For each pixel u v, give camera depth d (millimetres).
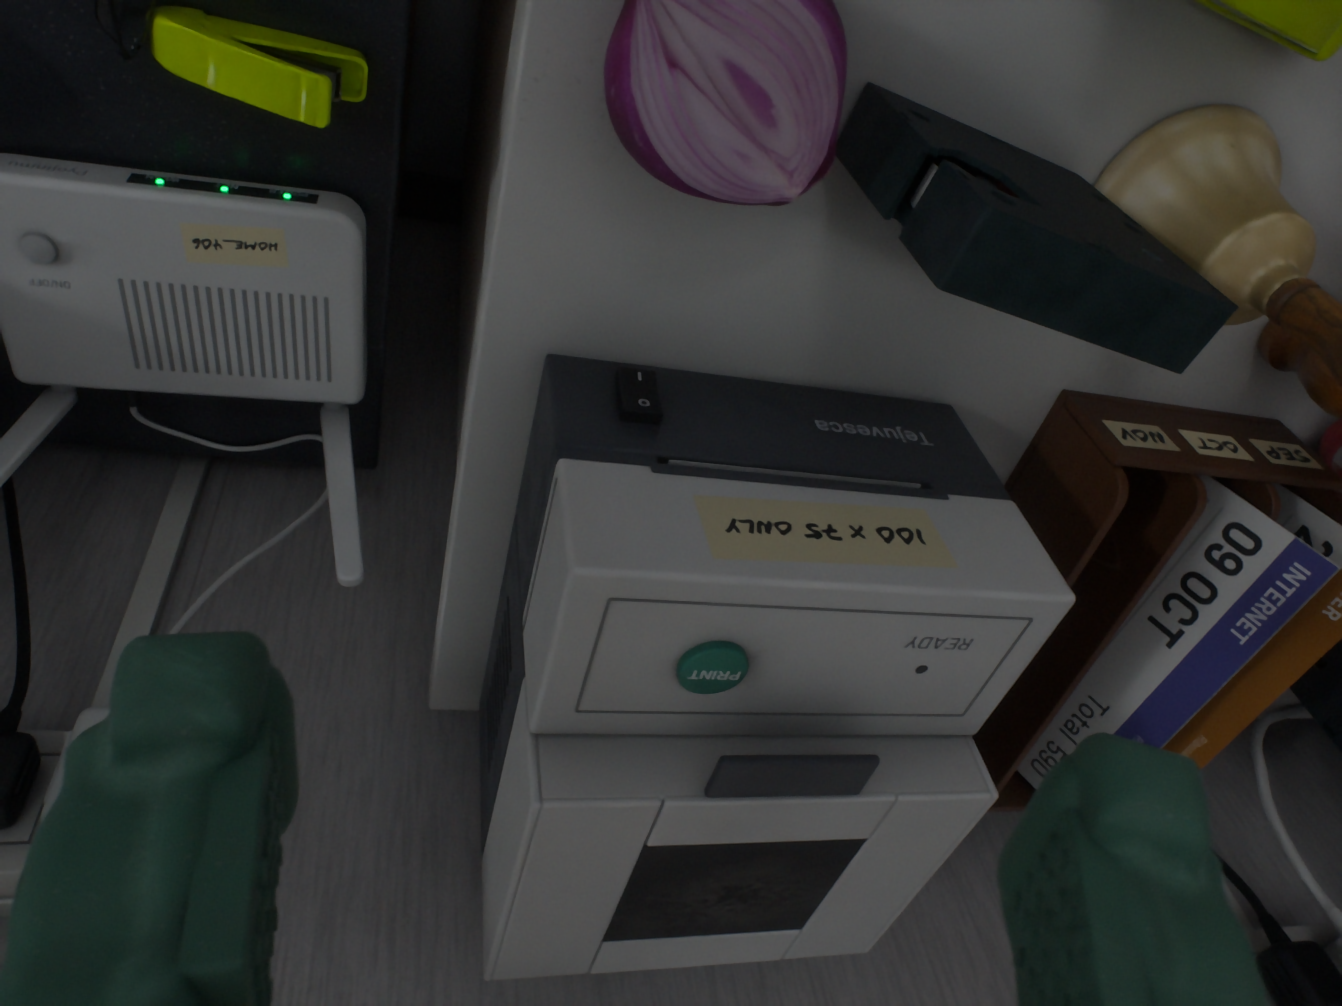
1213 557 424
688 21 250
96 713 409
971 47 310
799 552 300
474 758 517
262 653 106
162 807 94
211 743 98
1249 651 421
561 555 282
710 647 298
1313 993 469
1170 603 444
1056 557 413
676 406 347
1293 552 398
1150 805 110
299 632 550
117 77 446
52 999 78
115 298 483
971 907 526
